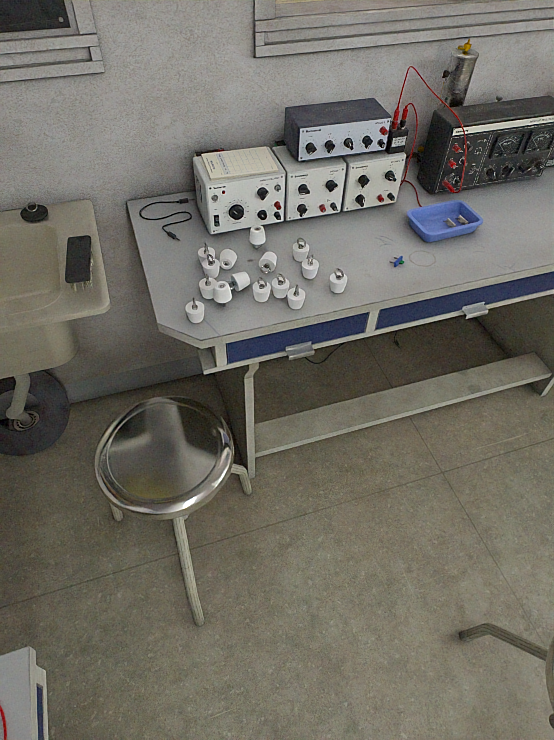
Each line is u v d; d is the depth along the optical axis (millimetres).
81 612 1340
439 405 1663
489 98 1395
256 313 1025
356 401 1651
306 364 1904
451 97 1255
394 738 1185
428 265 1136
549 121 1244
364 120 1105
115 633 1311
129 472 1052
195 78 1124
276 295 1050
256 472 1613
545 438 1722
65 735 1173
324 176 1153
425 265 1136
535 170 1348
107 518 1505
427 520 1526
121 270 1430
